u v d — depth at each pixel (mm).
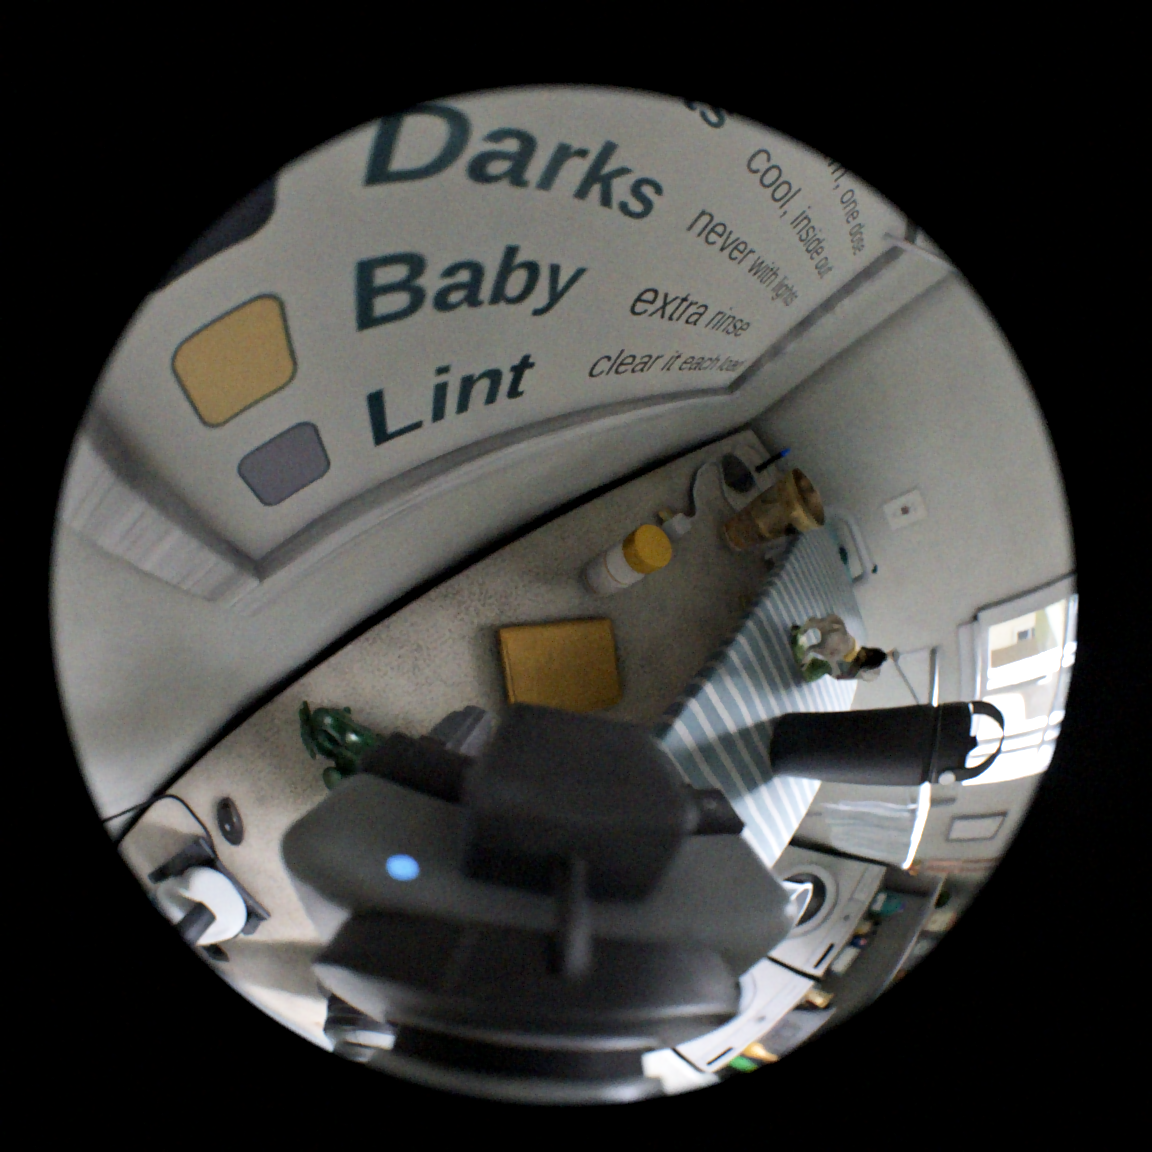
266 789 171
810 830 1115
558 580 336
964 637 315
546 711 63
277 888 129
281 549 87
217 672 117
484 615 300
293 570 92
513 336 78
